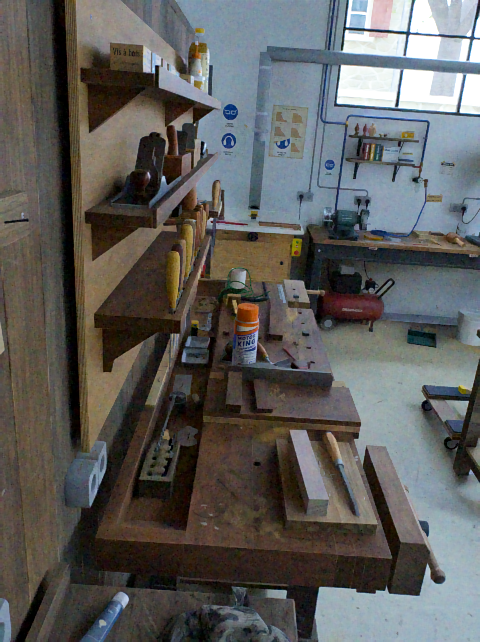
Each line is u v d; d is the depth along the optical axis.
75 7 0.837
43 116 0.842
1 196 0.684
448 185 4.763
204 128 4.638
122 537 1.135
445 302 5.136
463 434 2.857
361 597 2.103
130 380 1.718
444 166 4.707
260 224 4.396
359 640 1.926
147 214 0.969
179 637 0.916
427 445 3.162
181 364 2.084
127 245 1.336
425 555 1.192
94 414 1.132
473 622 2.031
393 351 4.475
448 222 4.875
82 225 0.954
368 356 4.340
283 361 1.863
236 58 4.446
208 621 0.907
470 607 2.095
